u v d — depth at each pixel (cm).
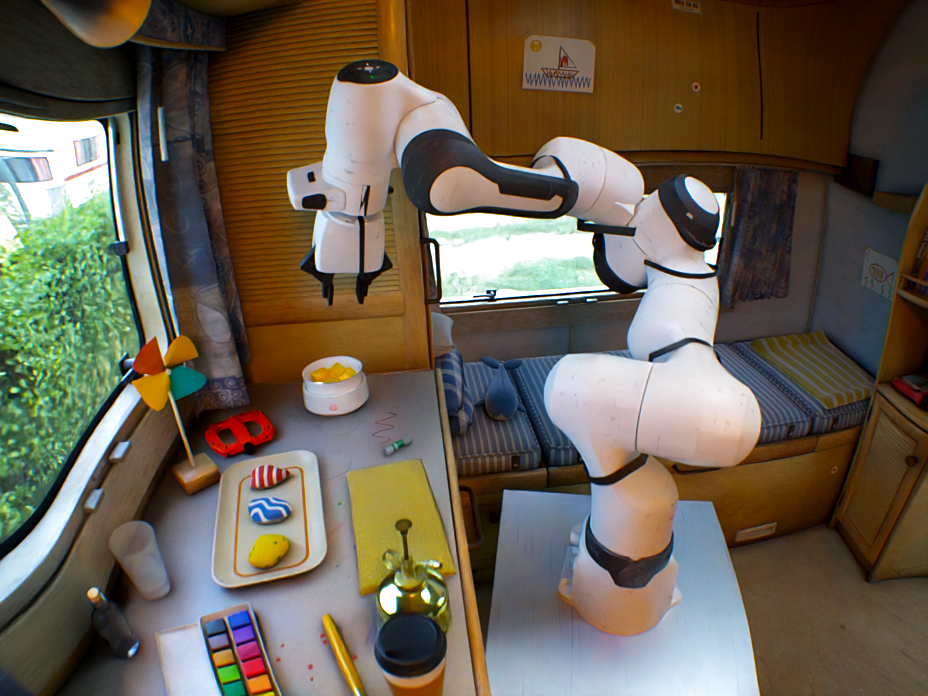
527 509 98.3
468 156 60.5
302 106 95.7
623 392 61.7
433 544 70.6
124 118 77.5
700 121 160.1
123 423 74.2
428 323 121.8
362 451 91.0
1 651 44.1
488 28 142.8
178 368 76.0
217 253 98.1
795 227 199.0
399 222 105.9
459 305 195.8
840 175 175.9
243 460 89.9
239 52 89.5
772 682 121.2
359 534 72.4
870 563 147.4
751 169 176.1
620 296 201.4
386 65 61.4
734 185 181.6
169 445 87.4
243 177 99.8
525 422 159.8
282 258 107.1
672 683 66.2
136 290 91.8
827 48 150.5
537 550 89.5
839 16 147.1
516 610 79.3
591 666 70.3
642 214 80.5
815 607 141.3
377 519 74.9
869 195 161.8
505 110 153.2
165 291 85.9
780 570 159.2
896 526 134.2
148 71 69.6
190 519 77.1
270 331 113.5
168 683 50.7
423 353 119.1
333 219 72.8
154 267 91.5
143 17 31.5
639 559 69.4
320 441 94.1
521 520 95.9
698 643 71.6
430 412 101.3
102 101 66.6
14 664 45.1
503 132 155.8
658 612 75.1
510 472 147.3
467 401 154.7
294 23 88.4
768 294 203.6
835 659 124.2
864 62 154.0
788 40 148.3
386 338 117.3
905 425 130.8
